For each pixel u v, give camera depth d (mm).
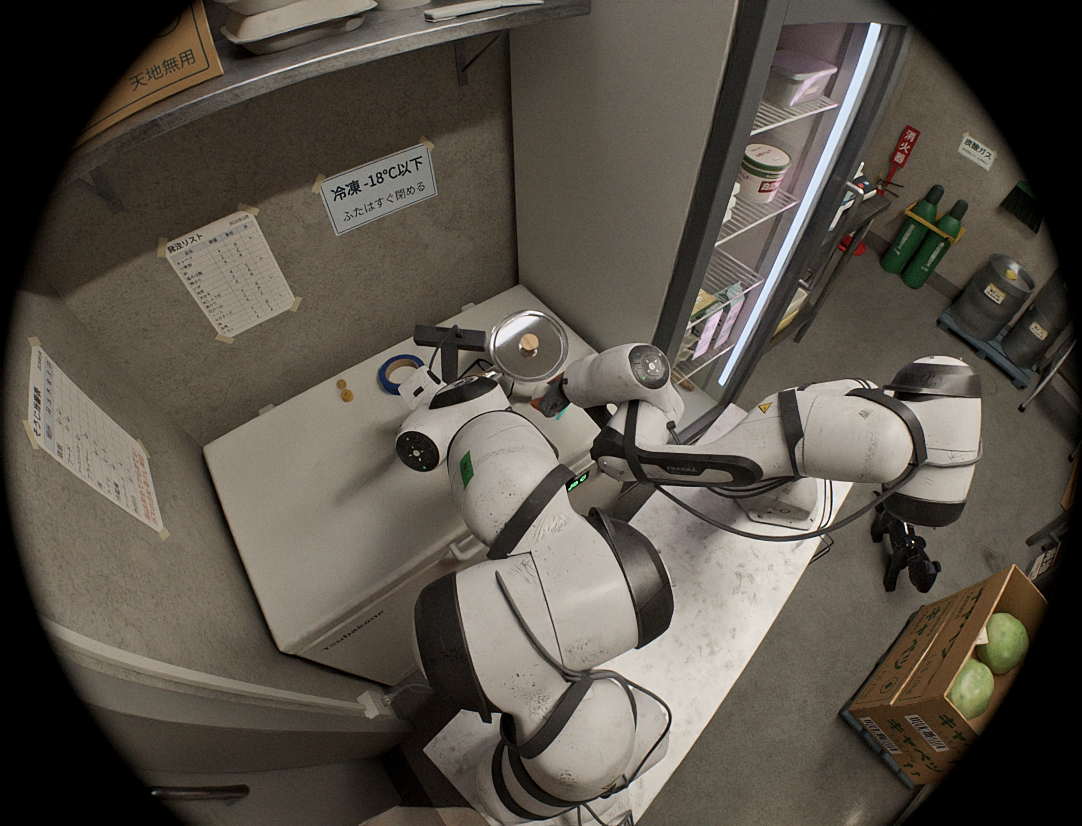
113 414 733
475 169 1108
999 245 2244
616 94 764
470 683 331
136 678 432
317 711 854
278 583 875
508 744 361
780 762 1367
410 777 1355
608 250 1006
